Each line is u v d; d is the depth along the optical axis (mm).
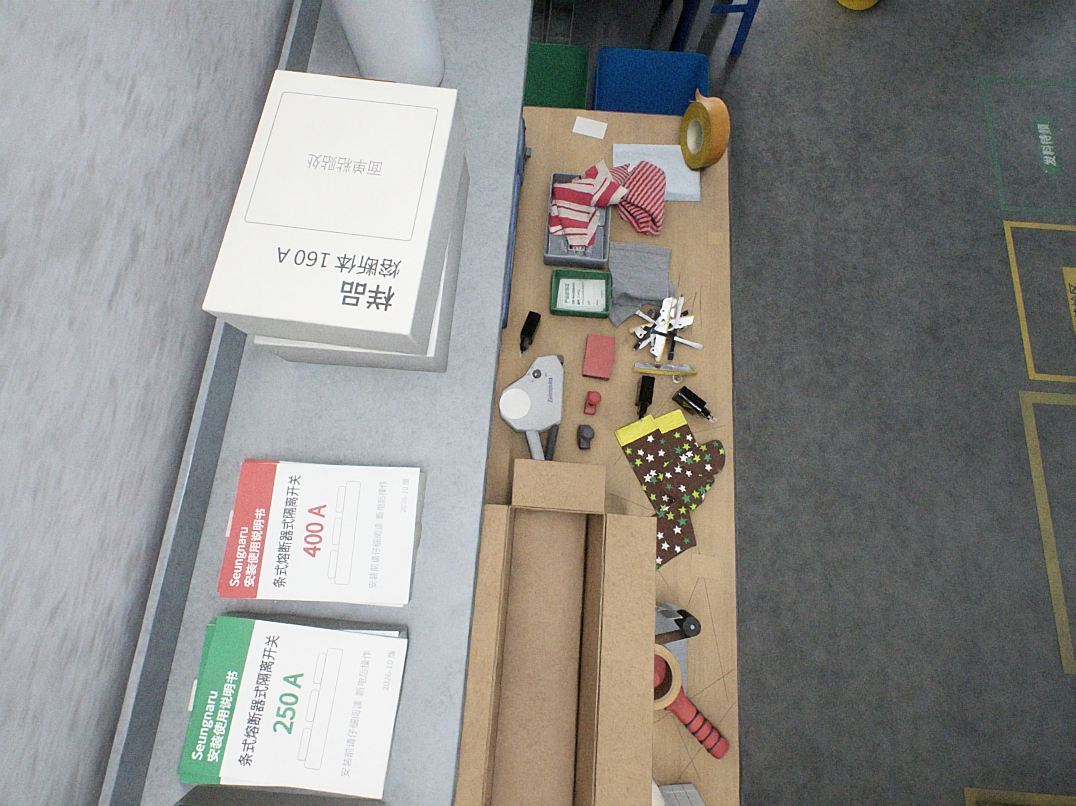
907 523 1548
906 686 1440
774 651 1461
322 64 465
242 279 304
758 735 1409
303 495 346
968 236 1786
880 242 1779
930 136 1886
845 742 1406
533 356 889
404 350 335
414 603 354
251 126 410
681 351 892
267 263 307
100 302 284
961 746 1404
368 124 331
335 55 467
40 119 244
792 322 1706
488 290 411
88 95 268
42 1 241
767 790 1377
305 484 347
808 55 1975
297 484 347
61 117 254
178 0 324
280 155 325
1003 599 1497
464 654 346
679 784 731
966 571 1515
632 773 556
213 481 373
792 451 1601
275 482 348
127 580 318
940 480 1580
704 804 682
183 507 343
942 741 1407
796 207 1812
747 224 1795
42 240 249
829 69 1959
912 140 1882
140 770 322
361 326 297
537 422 822
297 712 312
